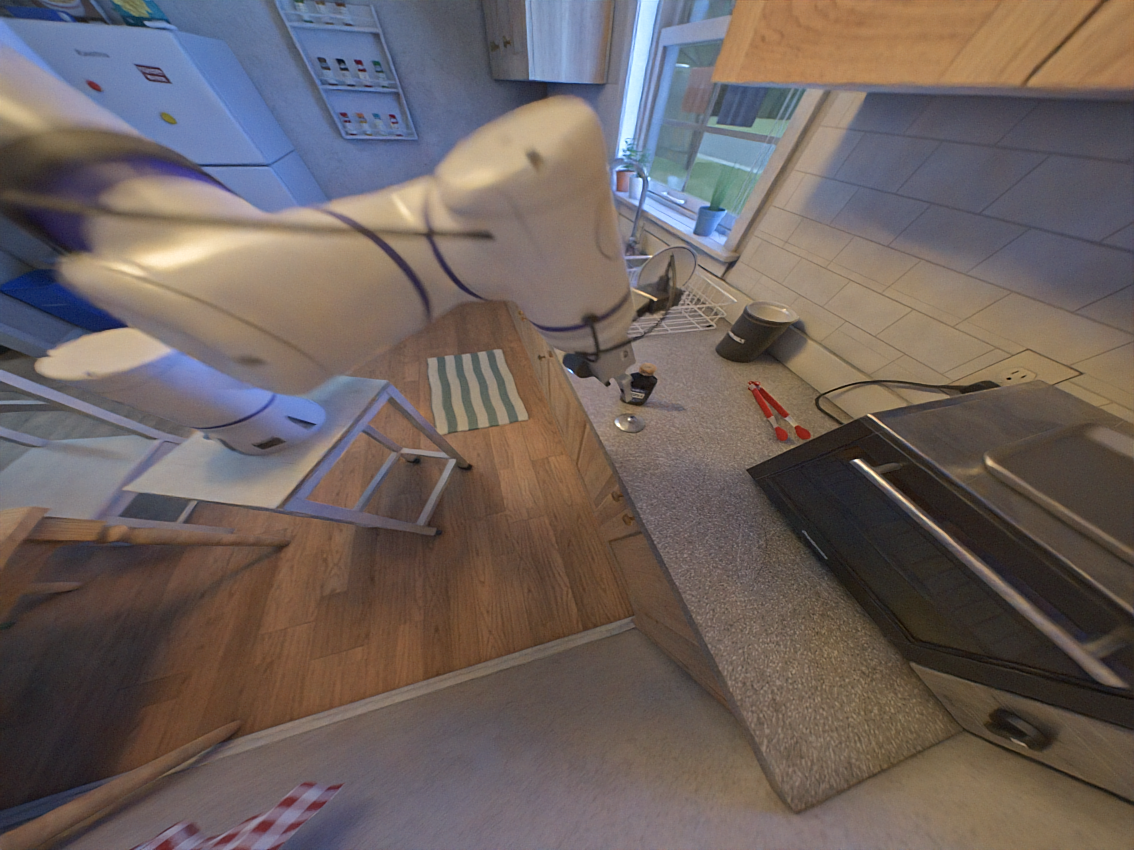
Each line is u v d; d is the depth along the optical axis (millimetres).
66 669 939
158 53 1055
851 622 399
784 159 637
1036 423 332
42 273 1925
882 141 498
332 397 713
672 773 378
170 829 382
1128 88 186
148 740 847
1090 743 239
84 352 400
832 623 397
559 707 613
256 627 1027
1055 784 263
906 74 263
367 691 930
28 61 123
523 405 1772
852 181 550
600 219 164
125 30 1003
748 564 444
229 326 127
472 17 1448
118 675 934
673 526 478
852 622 399
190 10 1270
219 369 172
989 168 408
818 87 403
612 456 565
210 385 464
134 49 1037
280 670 956
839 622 398
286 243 145
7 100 110
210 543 934
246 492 545
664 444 589
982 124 404
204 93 1153
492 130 161
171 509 1289
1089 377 383
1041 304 400
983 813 255
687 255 821
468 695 796
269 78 1473
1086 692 233
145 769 670
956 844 240
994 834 240
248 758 749
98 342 415
